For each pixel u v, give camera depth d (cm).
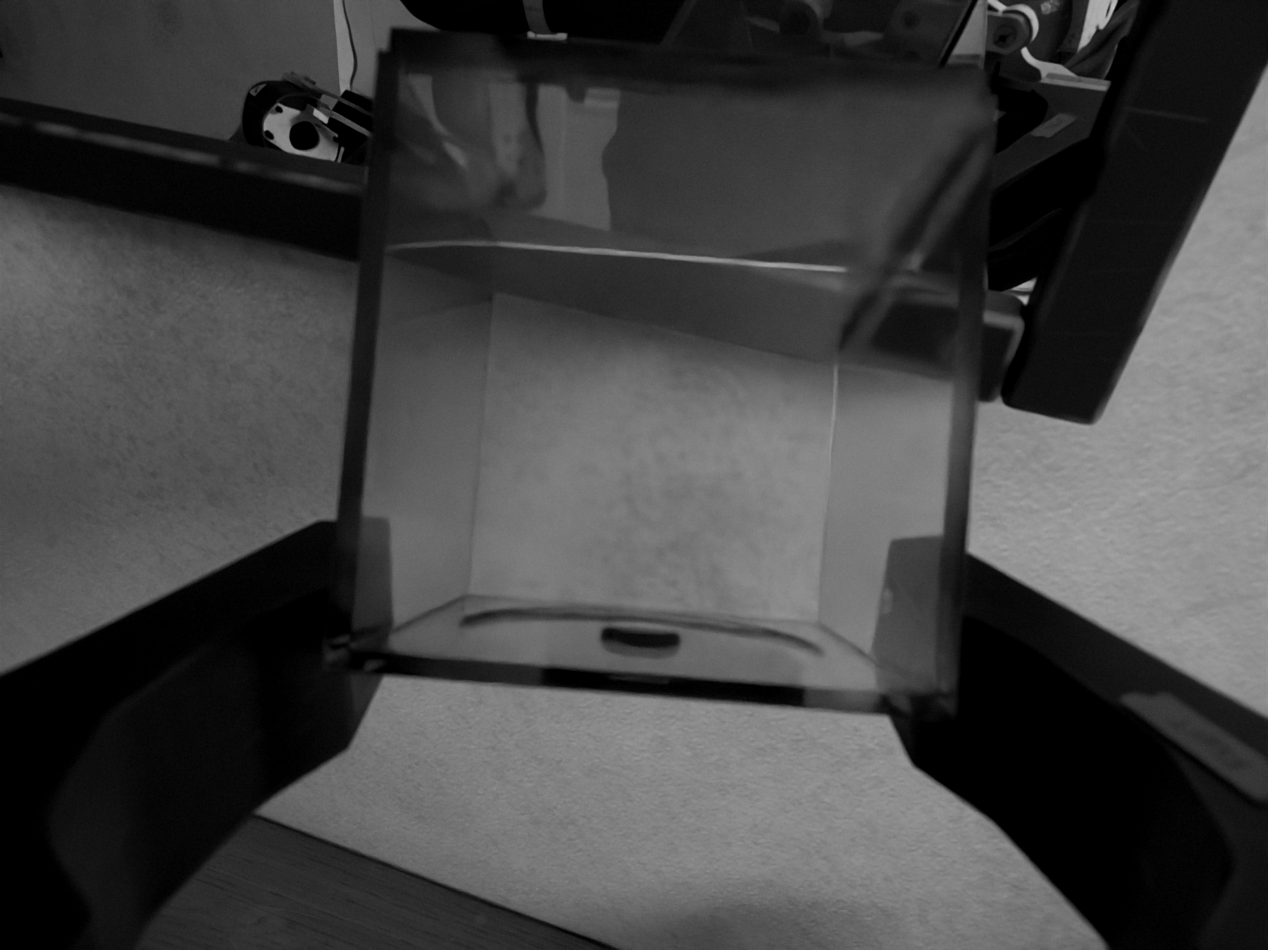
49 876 6.3
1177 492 22.1
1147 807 8.7
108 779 8.1
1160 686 9.5
